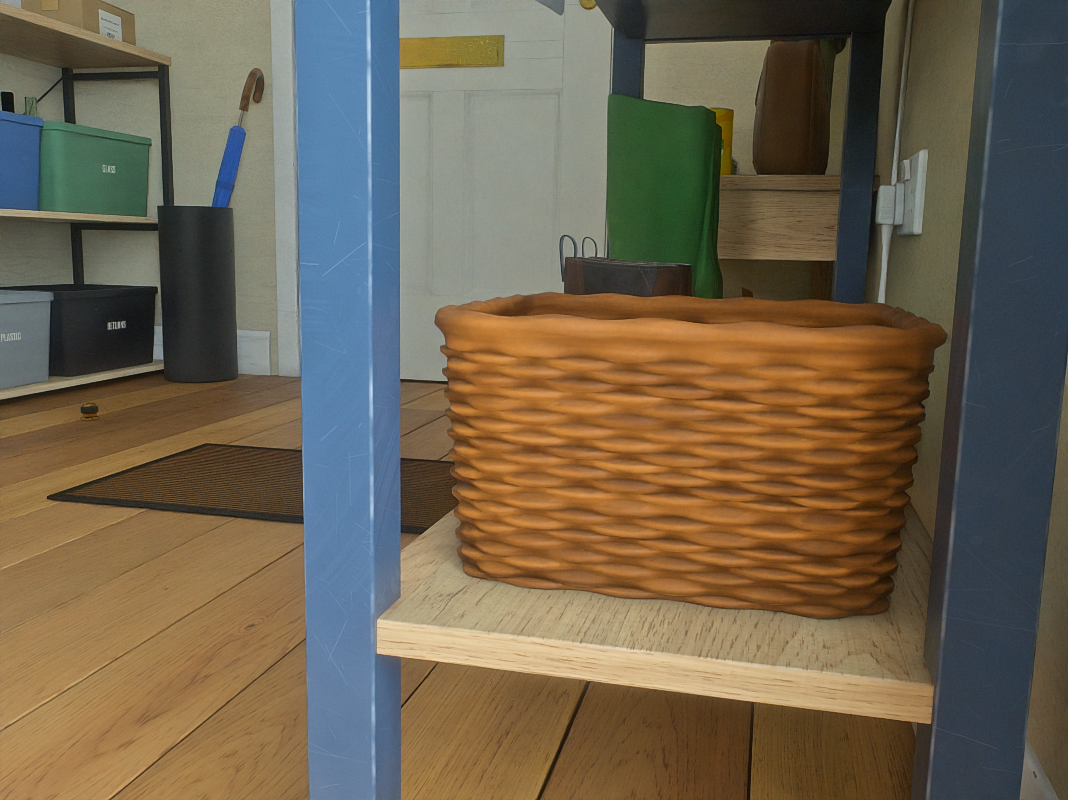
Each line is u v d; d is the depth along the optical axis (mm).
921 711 445
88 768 710
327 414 492
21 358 2297
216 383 2655
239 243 2812
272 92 2699
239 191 2787
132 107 2830
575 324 511
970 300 412
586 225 2562
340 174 471
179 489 1489
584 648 481
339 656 511
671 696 842
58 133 2372
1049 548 497
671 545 528
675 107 1082
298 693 835
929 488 859
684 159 1091
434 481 1572
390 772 540
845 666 461
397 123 496
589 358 521
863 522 508
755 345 491
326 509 500
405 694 837
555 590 555
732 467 515
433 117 2619
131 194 2655
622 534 534
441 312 557
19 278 2702
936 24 976
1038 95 393
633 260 1123
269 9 2683
